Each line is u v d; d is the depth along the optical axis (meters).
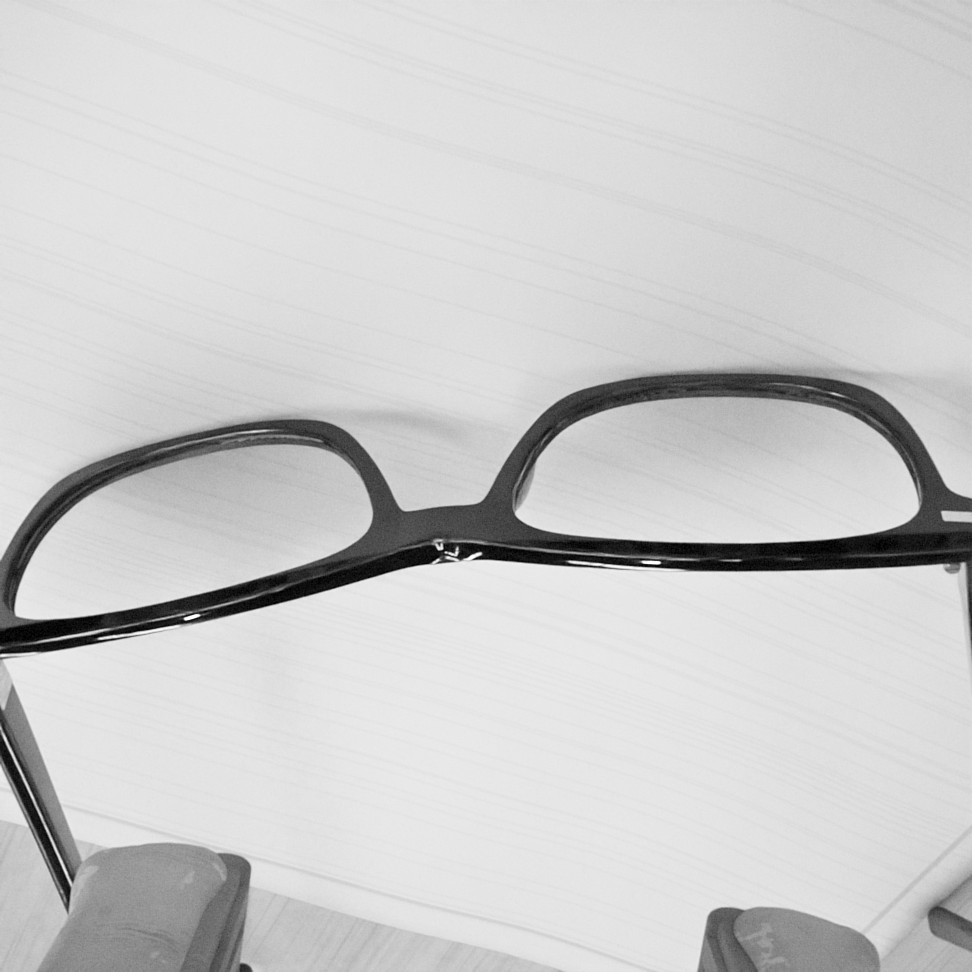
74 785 0.354
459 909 0.375
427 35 0.253
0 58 0.258
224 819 0.360
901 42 0.253
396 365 0.291
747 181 0.268
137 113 0.263
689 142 0.264
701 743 0.343
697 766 0.347
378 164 0.267
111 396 0.294
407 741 0.345
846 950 0.155
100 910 0.149
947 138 0.263
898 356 0.287
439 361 0.290
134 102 0.262
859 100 0.259
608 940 0.381
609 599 0.321
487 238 0.275
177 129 0.264
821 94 0.259
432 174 0.268
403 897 0.373
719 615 0.321
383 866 0.367
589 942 0.382
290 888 0.373
